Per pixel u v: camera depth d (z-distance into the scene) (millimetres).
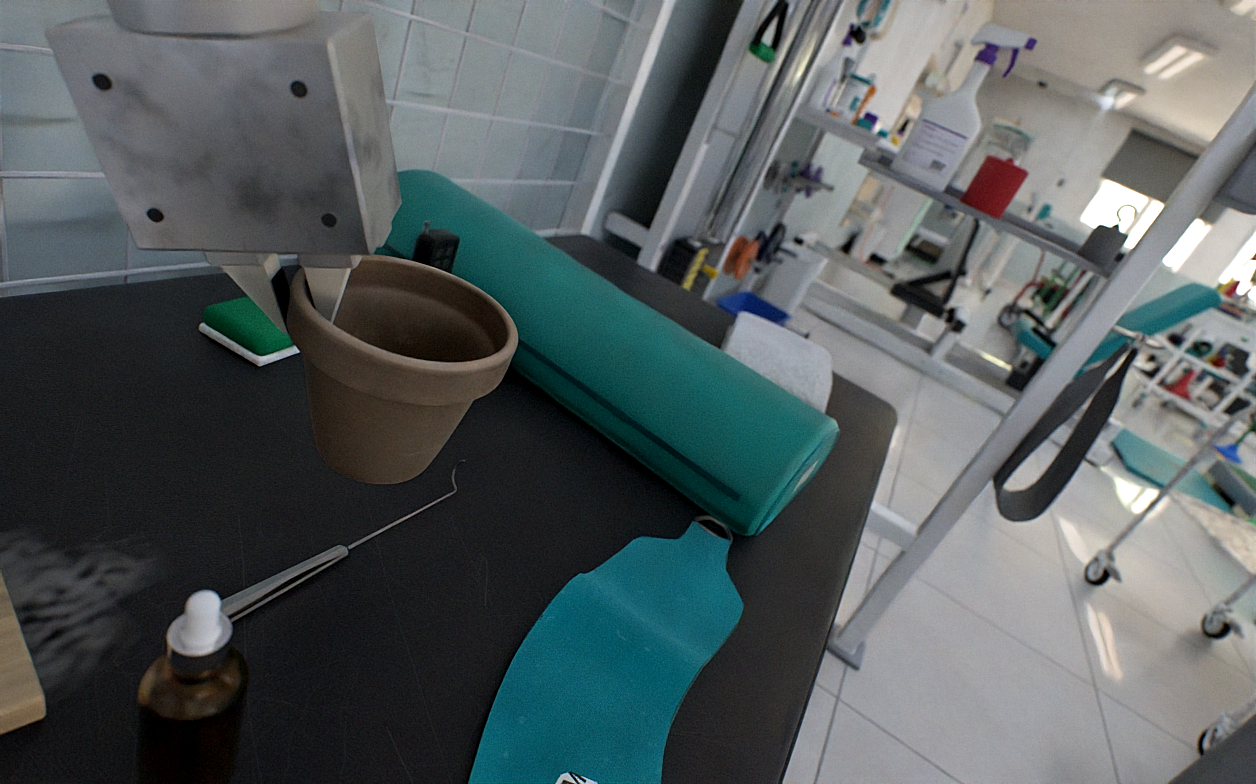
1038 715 1429
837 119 2080
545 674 381
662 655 412
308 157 256
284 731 307
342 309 362
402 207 751
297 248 280
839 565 609
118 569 343
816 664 496
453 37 918
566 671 388
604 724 367
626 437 619
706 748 387
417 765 317
